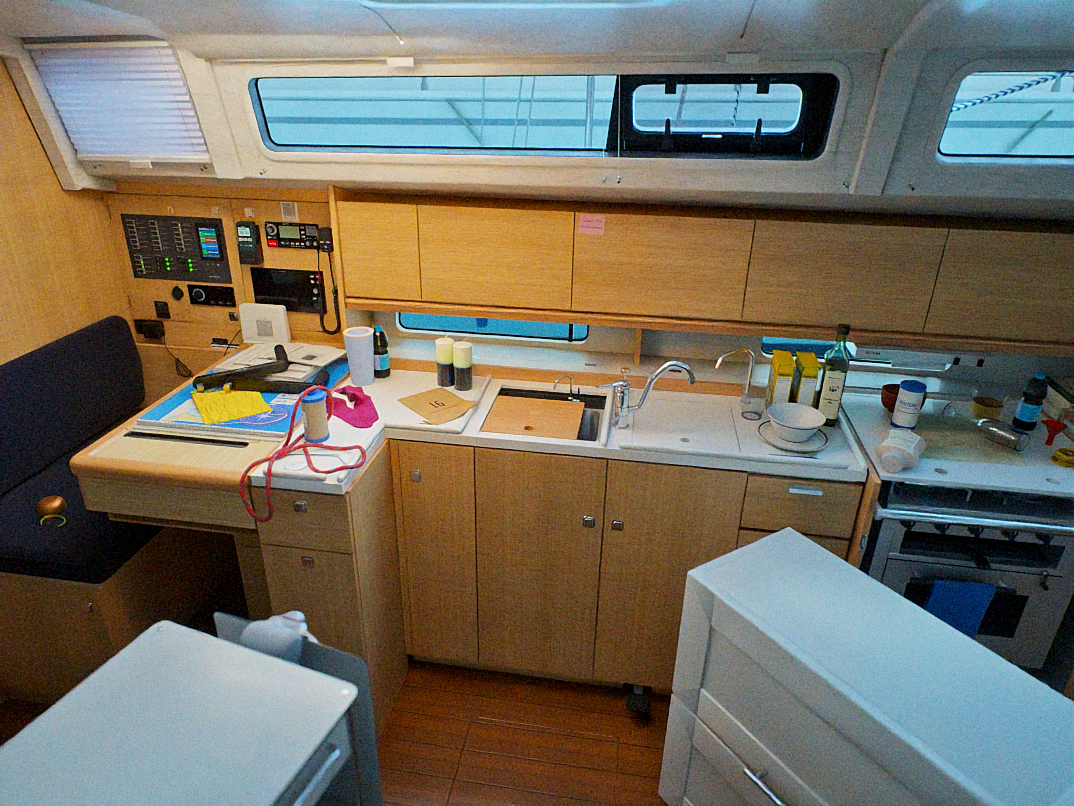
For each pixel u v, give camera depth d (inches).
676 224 83.32
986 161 67.59
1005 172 67.47
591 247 86.01
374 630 79.07
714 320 87.99
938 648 57.13
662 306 87.58
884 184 70.13
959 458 73.80
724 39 63.10
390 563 82.67
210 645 50.19
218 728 43.95
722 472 73.78
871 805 53.19
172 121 83.28
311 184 88.74
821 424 73.97
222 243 98.56
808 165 71.07
